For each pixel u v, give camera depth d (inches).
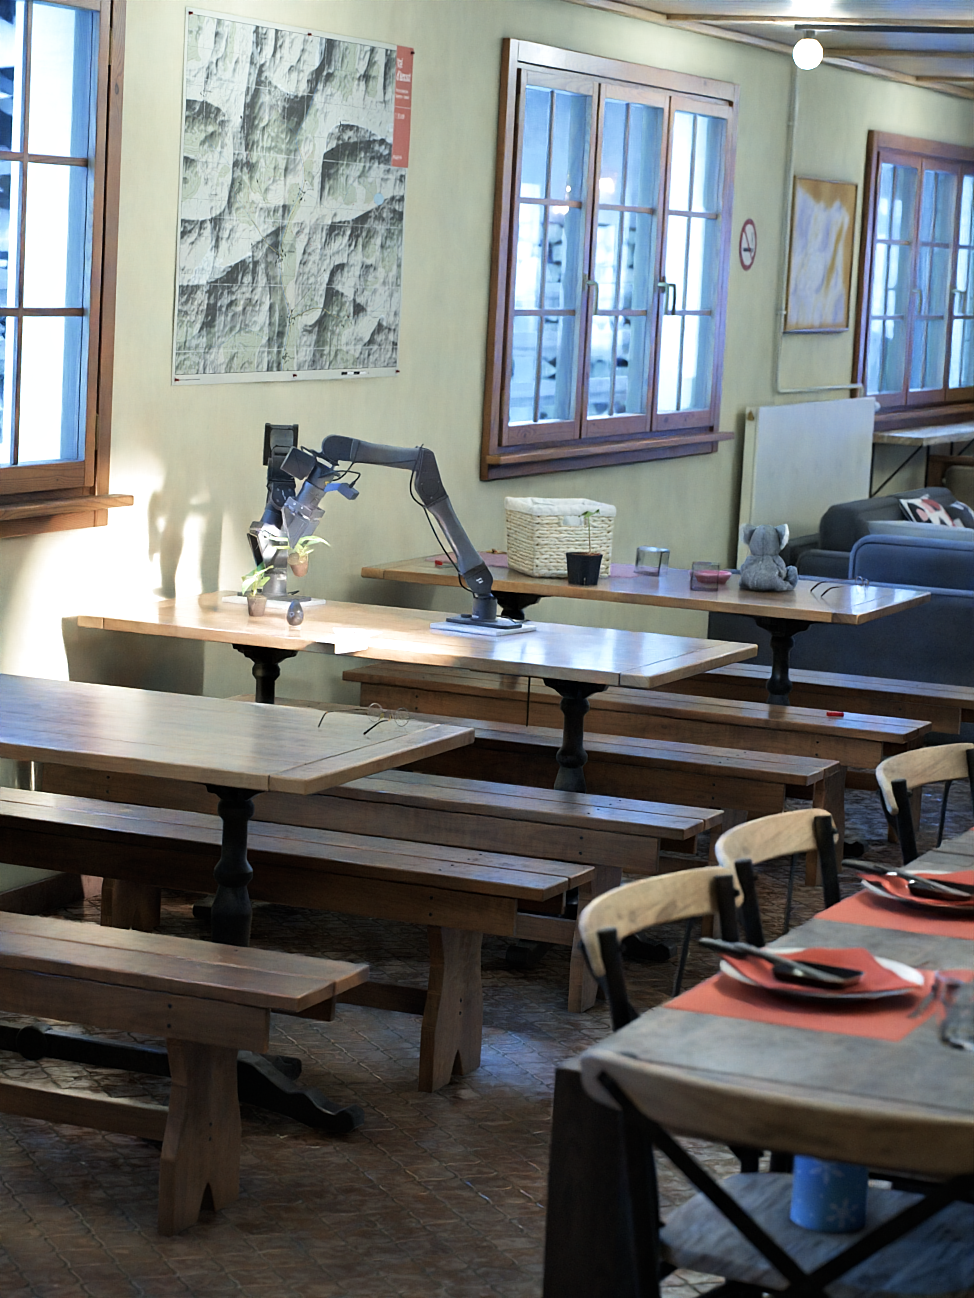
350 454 307.49
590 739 321.56
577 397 423.33
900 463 581.45
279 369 345.54
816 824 191.70
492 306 396.22
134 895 302.13
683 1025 152.12
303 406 352.01
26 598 302.06
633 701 350.23
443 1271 208.81
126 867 260.76
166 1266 206.93
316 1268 208.03
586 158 419.17
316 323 352.72
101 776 296.77
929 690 371.95
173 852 258.85
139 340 317.10
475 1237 216.22
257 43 333.74
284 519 307.29
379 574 363.93
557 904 256.57
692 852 285.26
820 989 159.04
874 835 375.60
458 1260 211.17
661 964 301.82
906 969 162.55
